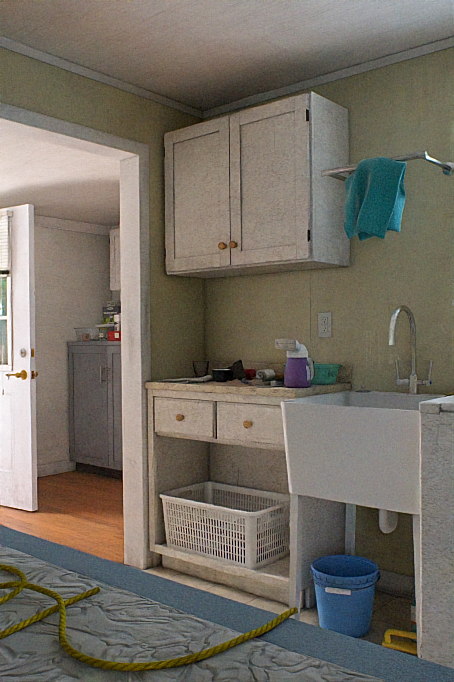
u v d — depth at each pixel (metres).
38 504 4.433
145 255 3.180
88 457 5.362
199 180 3.112
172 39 2.634
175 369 3.356
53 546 0.745
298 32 2.583
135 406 3.190
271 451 3.222
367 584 2.409
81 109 2.910
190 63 2.871
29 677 0.450
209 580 3.017
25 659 0.476
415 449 2.118
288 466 2.448
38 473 5.302
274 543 3.013
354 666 0.467
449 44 2.644
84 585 0.621
